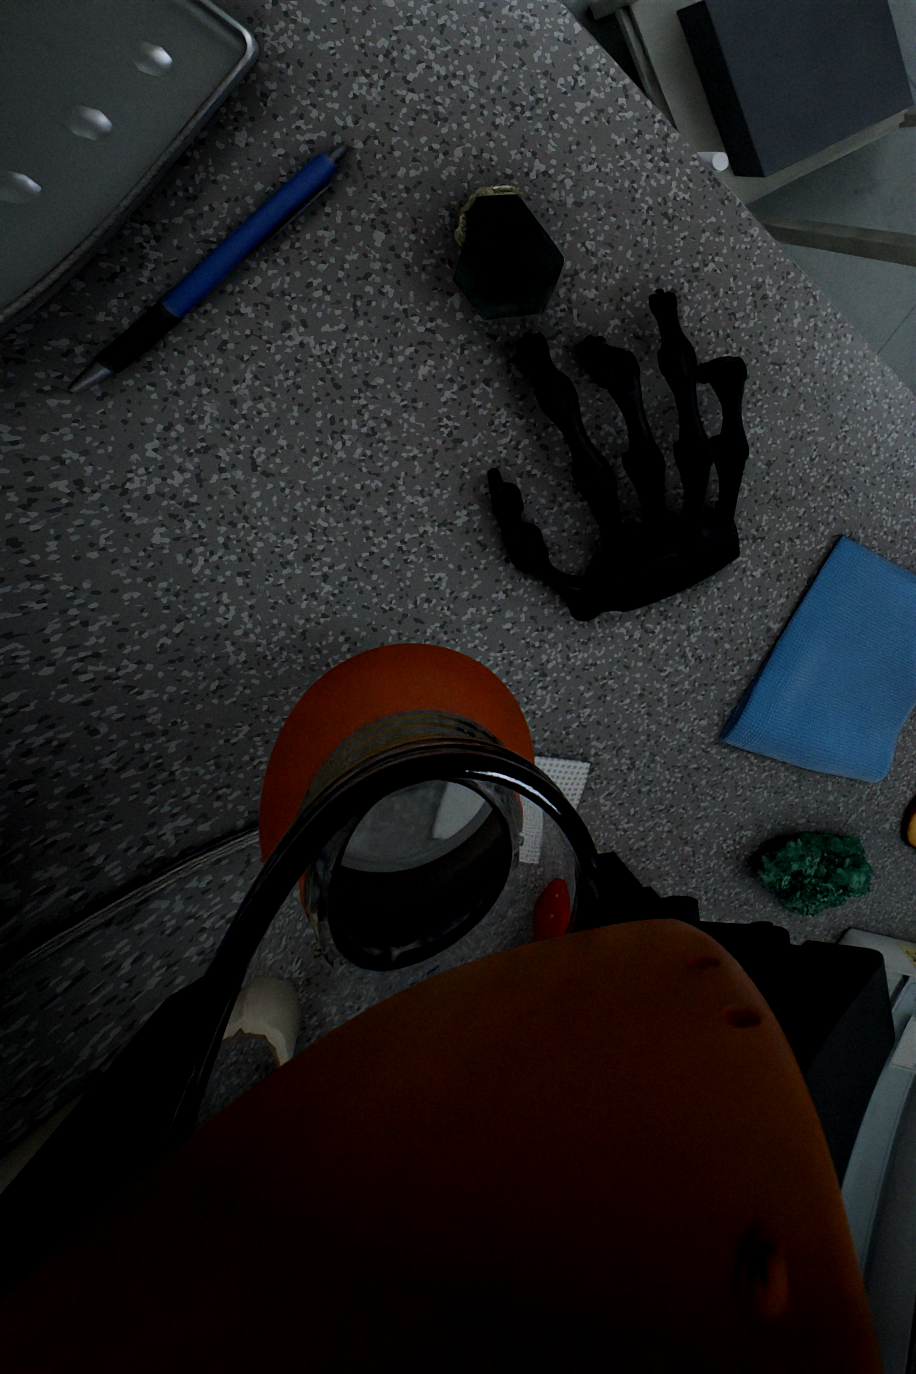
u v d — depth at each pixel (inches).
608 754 17.21
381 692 9.32
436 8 12.31
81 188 10.45
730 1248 2.95
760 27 42.72
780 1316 2.85
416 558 14.15
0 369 10.64
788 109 44.68
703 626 17.71
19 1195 5.31
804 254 59.12
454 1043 4.01
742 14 42.04
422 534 14.11
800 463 18.04
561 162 13.87
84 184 10.45
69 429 11.07
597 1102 3.42
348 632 13.79
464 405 13.98
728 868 19.93
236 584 12.64
